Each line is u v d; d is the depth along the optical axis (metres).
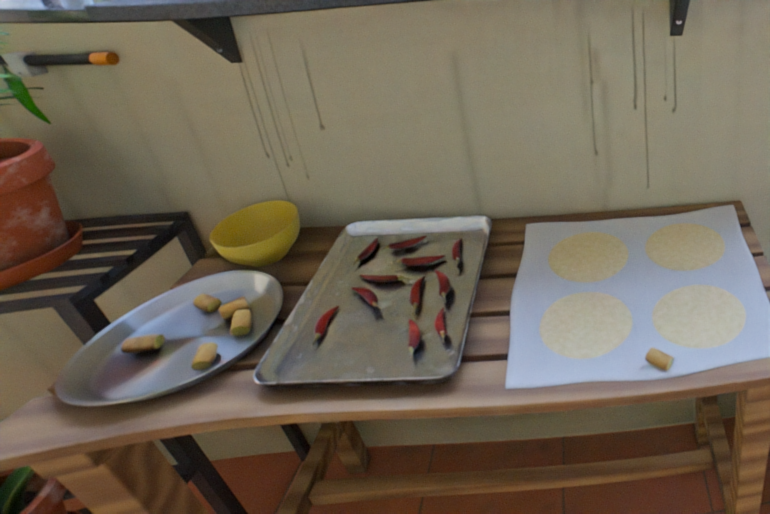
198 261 0.714
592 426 1.150
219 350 0.570
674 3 0.753
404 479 0.850
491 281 0.738
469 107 0.811
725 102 0.892
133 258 0.666
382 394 0.544
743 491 0.732
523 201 0.892
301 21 0.704
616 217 0.899
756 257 0.814
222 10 0.588
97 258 0.654
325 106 0.760
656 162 0.911
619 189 0.918
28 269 0.610
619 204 0.929
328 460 0.884
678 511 0.999
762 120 0.918
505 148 0.849
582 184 0.901
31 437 0.475
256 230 0.763
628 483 1.052
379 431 1.050
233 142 0.748
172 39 0.670
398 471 1.020
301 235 0.795
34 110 0.613
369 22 0.728
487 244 0.821
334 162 0.798
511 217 0.900
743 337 0.664
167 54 0.677
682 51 0.843
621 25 0.809
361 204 0.836
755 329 0.677
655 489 1.043
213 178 0.762
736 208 0.934
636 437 1.160
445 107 0.803
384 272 0.733
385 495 0.833
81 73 0.663
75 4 0.661
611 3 0.793
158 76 0.685
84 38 0.647
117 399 0.506
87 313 0.606
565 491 1.024
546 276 0.755
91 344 0.548
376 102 0.776
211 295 0.651
